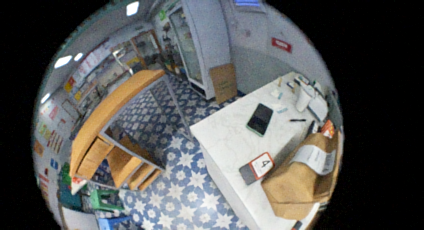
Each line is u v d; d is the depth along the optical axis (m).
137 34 2.122
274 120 0.259
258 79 1.002
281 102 0.284
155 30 2.309
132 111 2.235
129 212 0.967
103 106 0.560
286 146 0.203
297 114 0.232
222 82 1.345
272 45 0.414
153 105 2.075
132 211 0.973
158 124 1.695
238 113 0.315
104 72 2.642
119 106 0.463
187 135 1.418
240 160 0.235
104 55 2.047
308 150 0.075
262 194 0.169
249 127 0.266
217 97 1.484
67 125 1.824
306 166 0.064
